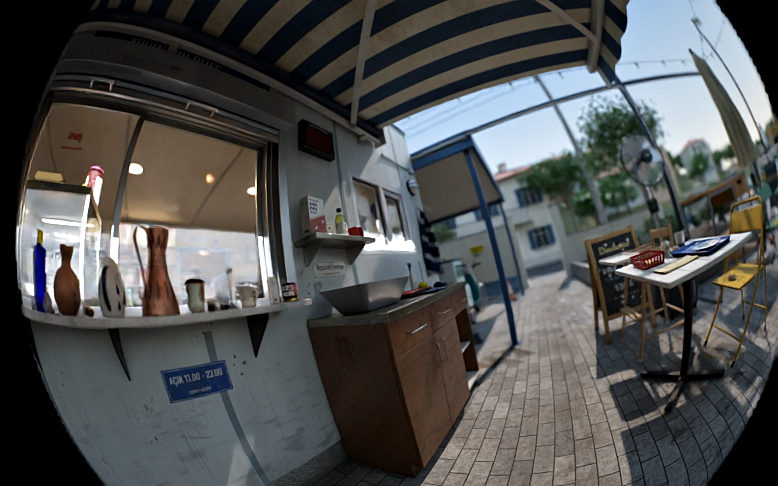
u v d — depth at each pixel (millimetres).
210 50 751
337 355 1011
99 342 247
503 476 638
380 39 1159
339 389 1002
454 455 899
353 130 1943
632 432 473
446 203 5190
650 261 792
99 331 263
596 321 1843
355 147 2013
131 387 303
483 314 4463
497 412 1211
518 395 1330
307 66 1263
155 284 438
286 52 1090
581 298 3158
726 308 522
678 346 760
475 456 847
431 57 1362
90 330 223
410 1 888
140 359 391
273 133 1163
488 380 1719
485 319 3998
